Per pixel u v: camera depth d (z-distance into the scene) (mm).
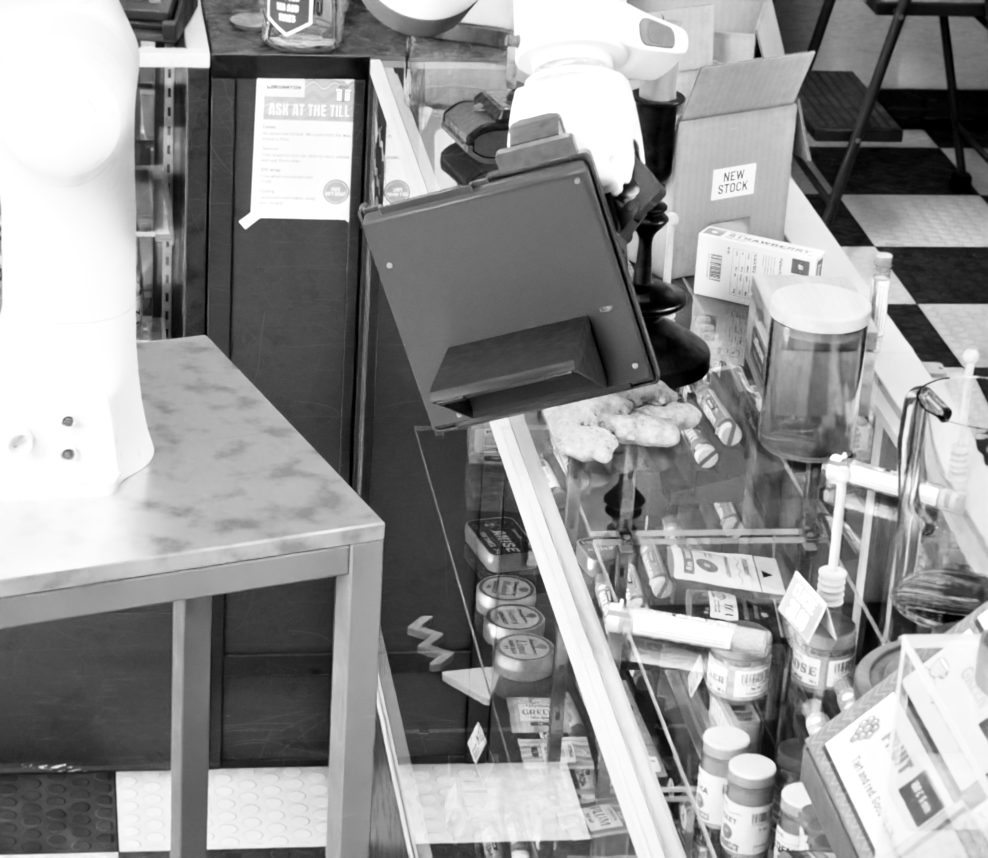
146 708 3701
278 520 2420
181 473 2494
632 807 1892
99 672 3671
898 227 5779
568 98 2246
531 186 2163
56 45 2294
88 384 2433
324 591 3673
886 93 6318
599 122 2230
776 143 2779
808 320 2350
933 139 6307
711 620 2096
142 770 3737
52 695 3676
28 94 2268
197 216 3440
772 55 2955
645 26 2271
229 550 2375
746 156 2765
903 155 6196
